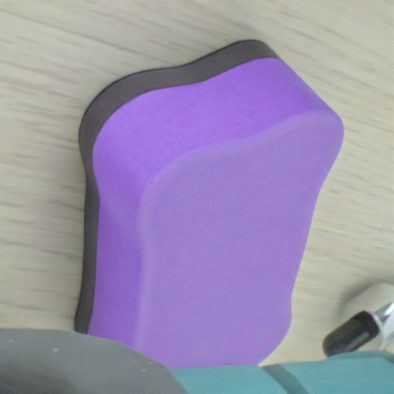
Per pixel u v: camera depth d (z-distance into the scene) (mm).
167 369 77
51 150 226
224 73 228
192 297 244
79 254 257
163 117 213
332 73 266
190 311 248
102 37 211
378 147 305
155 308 238
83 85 218
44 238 245
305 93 226
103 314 257
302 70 257
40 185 232
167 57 226
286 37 245
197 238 228
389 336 351
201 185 215
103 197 230
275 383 76
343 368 80
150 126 212
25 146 220
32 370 74
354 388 75
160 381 75
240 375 78
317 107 222
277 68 231
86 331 270
